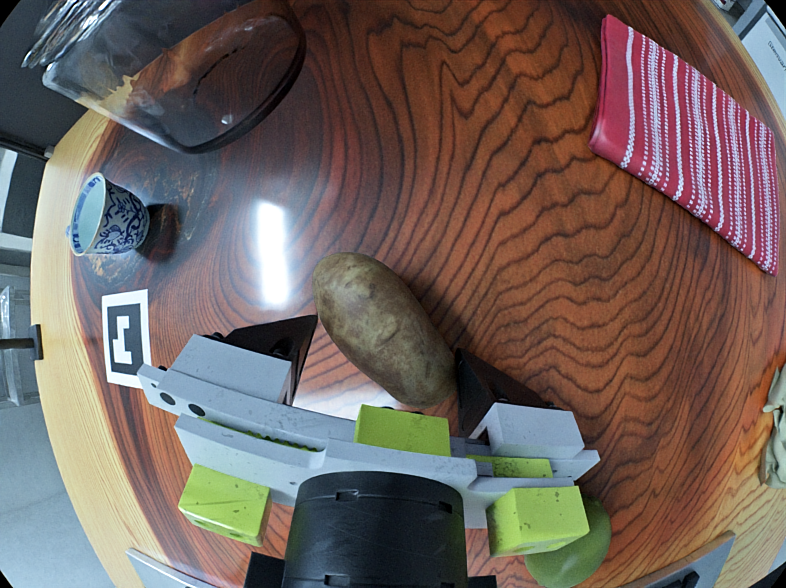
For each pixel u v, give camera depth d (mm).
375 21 227
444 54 215
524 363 199
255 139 240
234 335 128
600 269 191
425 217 213
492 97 207
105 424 271
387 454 86
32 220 1188
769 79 275
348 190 223
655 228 183
